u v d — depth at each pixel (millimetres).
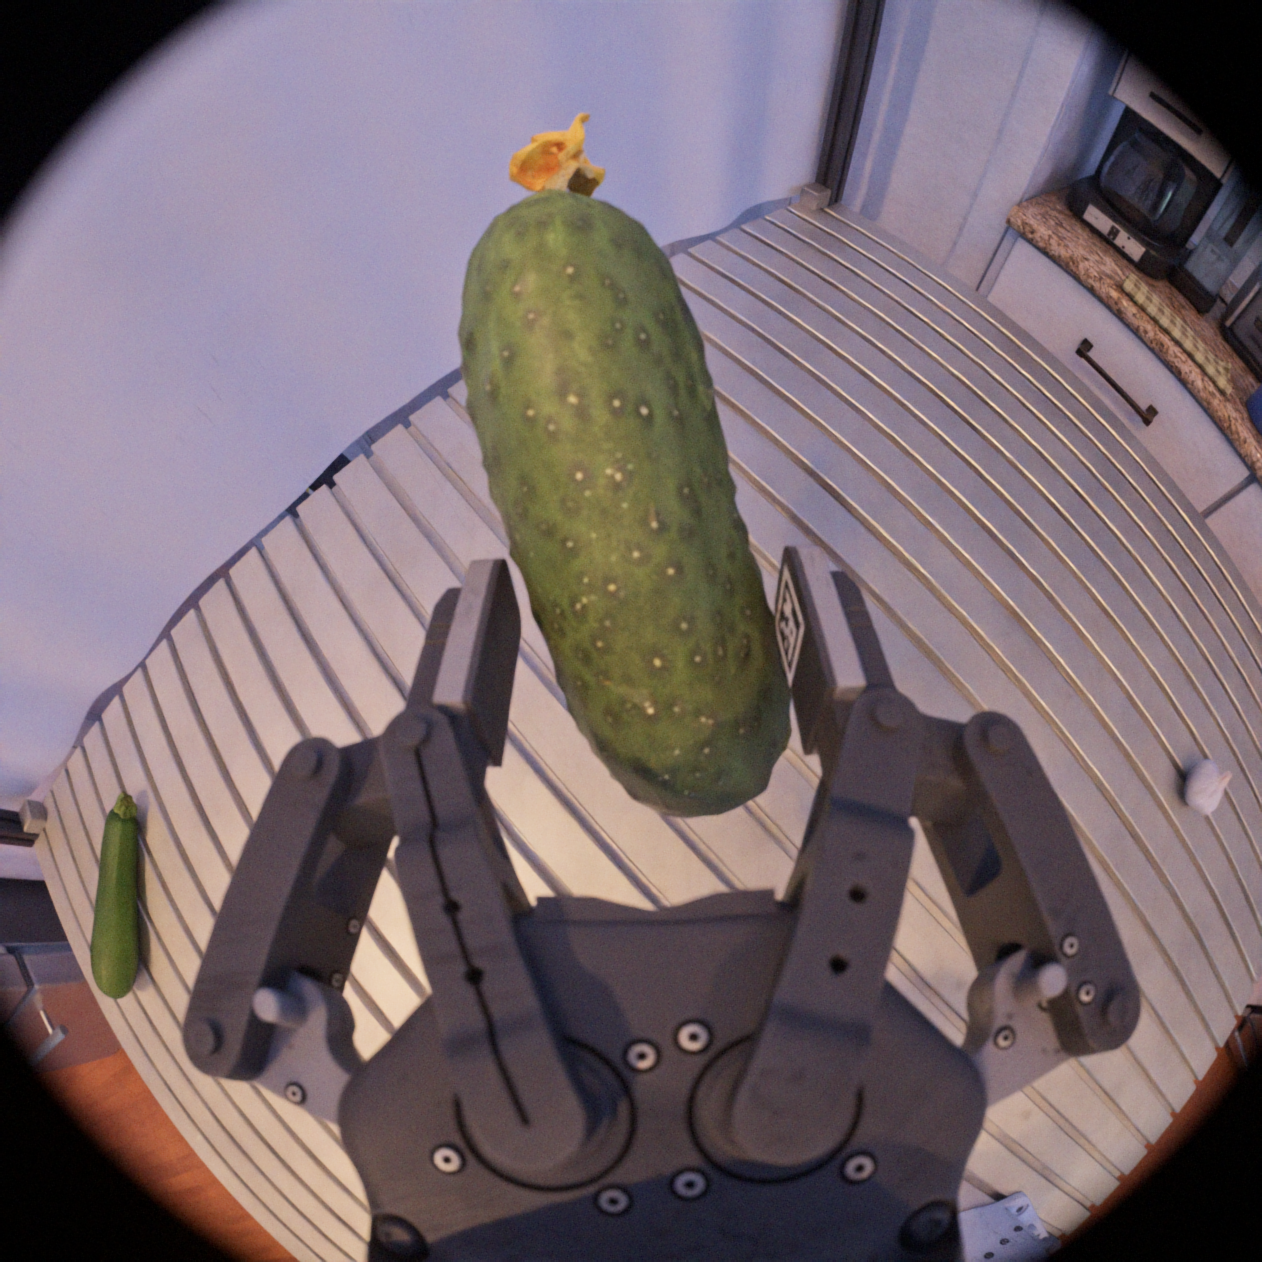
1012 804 70
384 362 428
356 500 452
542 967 61
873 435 460
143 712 394
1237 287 517
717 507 106
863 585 425
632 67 322
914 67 449
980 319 516
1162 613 402
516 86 279
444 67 236
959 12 321
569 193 88
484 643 99
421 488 452
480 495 448
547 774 391
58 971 441
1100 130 441
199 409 315
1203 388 414
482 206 362
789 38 356
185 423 313
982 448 457
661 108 381
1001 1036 53
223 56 133
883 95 526
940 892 343
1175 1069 249
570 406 88
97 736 386
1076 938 54
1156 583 414
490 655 102
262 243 265
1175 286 471
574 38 265
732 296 518
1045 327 594
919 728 80
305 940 68
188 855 355
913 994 319
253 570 435
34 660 303
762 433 475
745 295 519
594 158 386
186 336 268
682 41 315
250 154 205
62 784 369
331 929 75
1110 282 452
